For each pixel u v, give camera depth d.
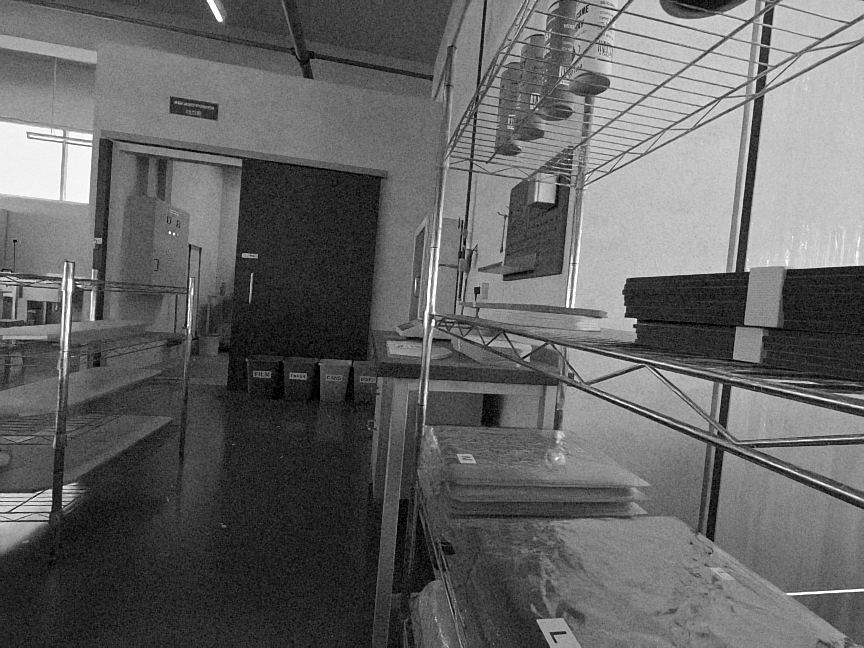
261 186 3.788
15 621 1.107
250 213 3.783
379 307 4.105
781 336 0.228
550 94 0.723
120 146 3.622
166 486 1.910
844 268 0.194
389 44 4.836
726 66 1.352
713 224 1.373
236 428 2.784
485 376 1.087
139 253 4.065
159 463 2.146
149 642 1.078
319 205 3.890
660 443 1.378
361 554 1.527
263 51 4.800
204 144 3.675
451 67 0.979
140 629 1.116
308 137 3.903
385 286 4.105
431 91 5.177
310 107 3.893
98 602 1.196
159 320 4.769
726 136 1.365
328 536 1.623
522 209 1.660
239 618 1.182
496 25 2.360
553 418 1.161
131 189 4.016
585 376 1.315
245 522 1.671
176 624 1.142
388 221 4.079
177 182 4.937
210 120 3.742
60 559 1.362
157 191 4.499
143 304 4.398
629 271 1.325
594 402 1.326
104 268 3.629
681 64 1.322
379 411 1.690
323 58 4.114
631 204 1.315
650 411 0.221
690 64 0.566
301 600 1.272
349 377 4.022
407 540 1.021
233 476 2.070
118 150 3.620
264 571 1.389
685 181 1.346
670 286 0.287
